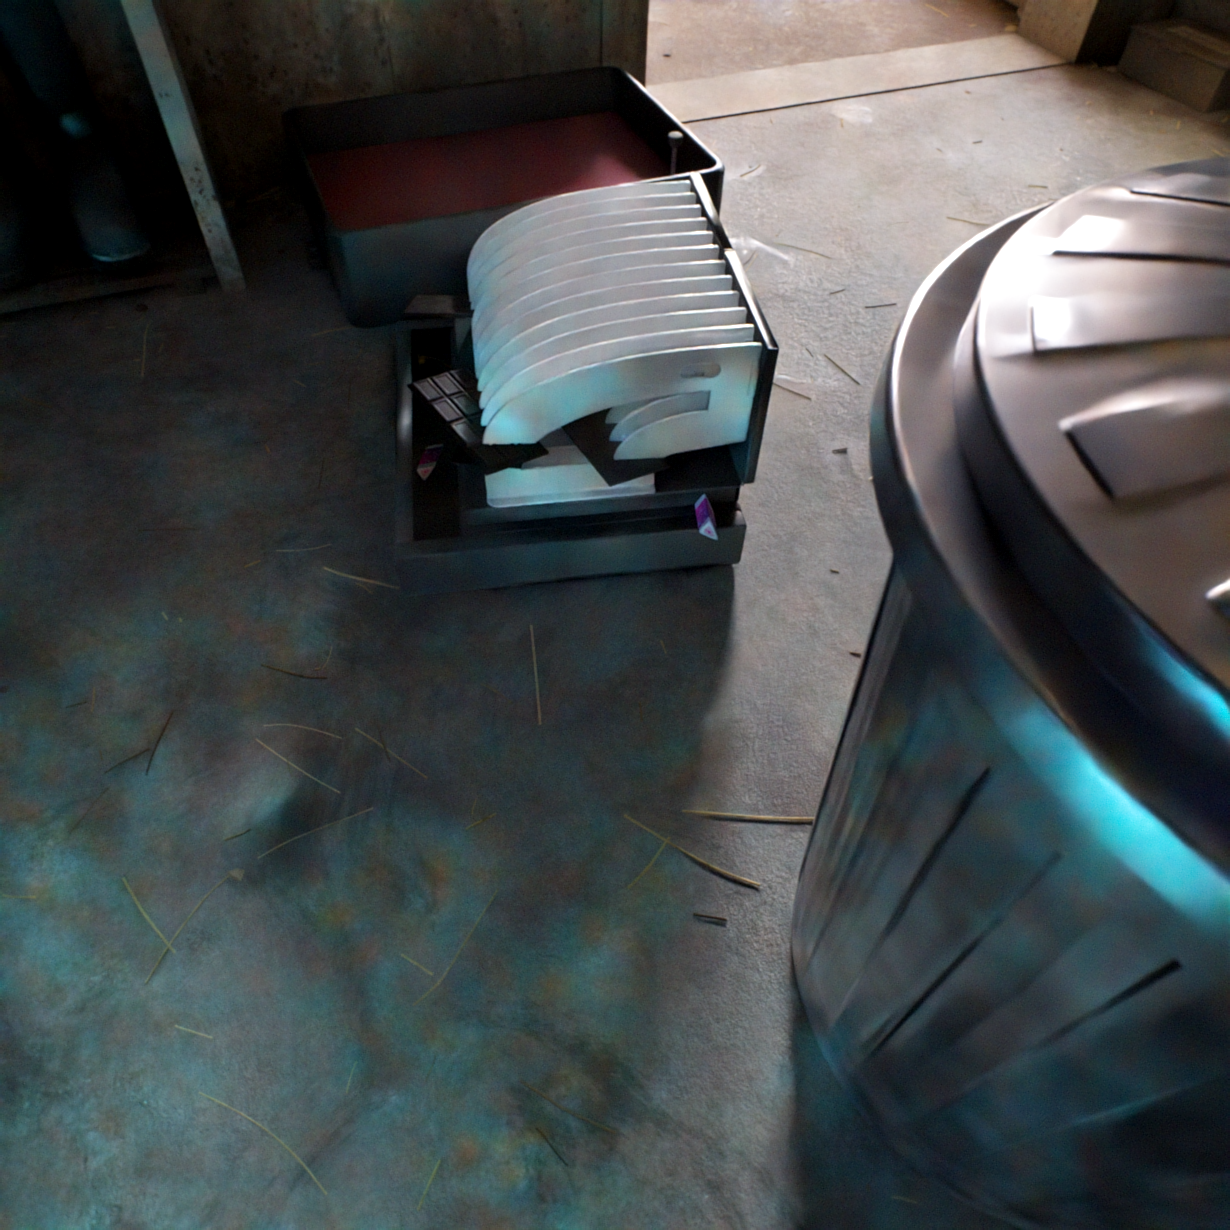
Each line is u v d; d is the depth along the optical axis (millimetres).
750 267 1465
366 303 1297
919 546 306
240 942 750
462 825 821
